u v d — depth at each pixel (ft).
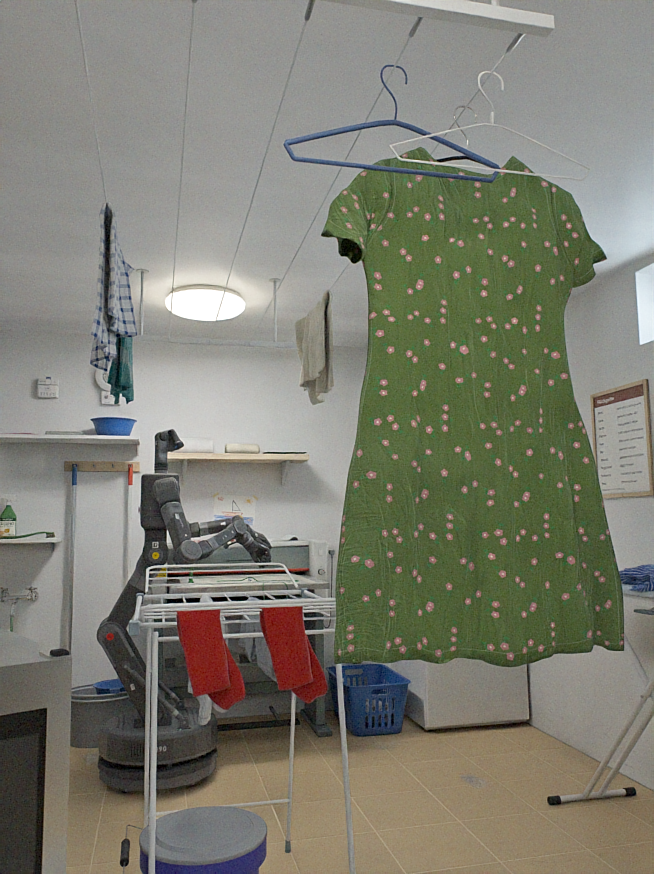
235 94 6.144
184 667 12.334
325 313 8.645
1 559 12.988
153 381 13.996
